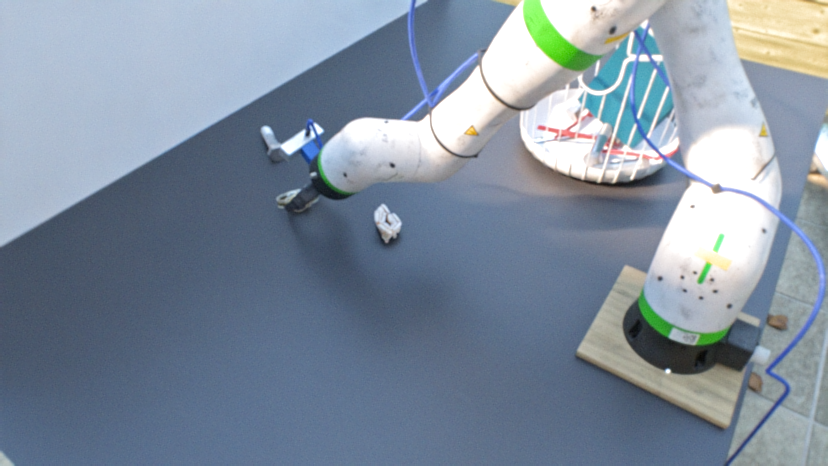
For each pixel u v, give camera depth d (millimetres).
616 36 662
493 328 960
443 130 884
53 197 1172
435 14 1949
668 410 846
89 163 1209
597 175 1204
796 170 1278
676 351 854
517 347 931
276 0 1463
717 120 815
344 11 1698
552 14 665
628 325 918
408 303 1002
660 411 844
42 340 951
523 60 719
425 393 870
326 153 943
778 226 1141
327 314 986
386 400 862
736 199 788
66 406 860
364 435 821
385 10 1863
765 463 1517
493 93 784
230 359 919
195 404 860
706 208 785
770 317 1872
